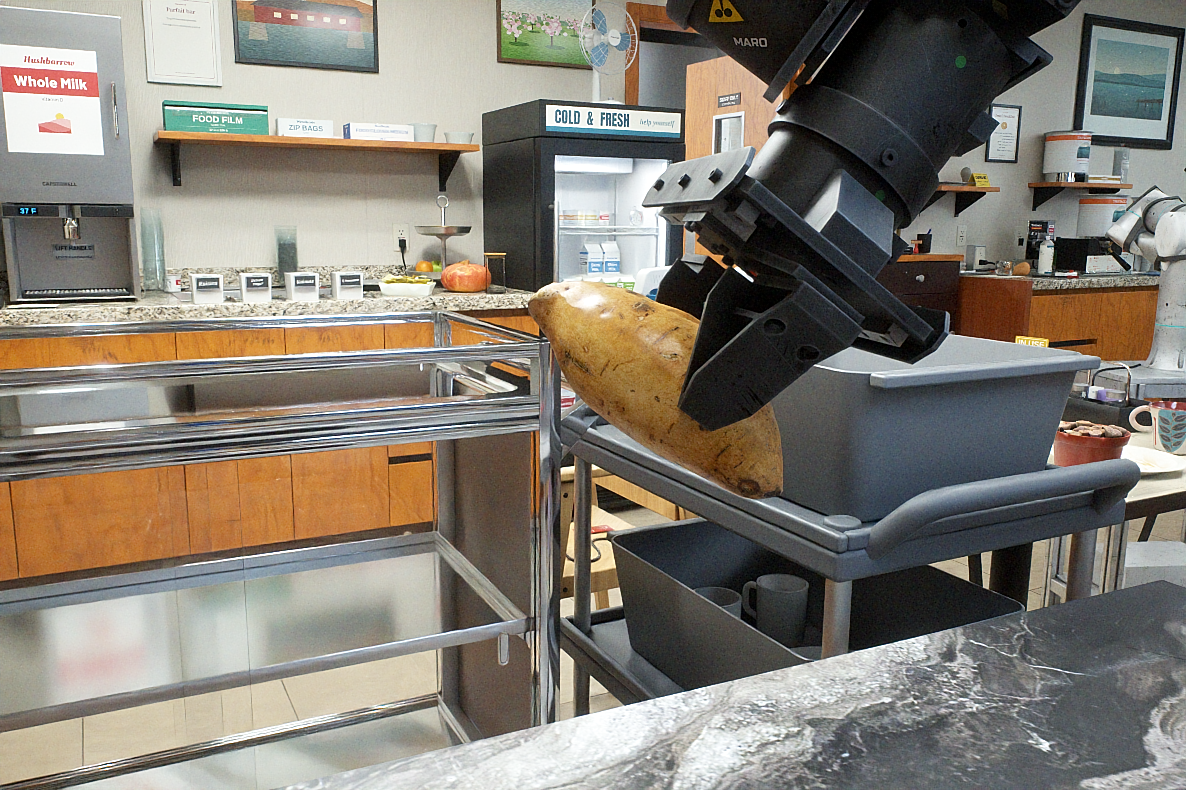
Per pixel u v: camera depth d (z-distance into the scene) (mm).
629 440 1467
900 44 328
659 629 1427
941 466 1098
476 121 4001
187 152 3526
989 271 5269
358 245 3864
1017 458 1156
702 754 698
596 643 1554
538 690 1269
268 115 3631
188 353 3025
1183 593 1009
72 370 964
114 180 2975
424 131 3909
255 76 3588
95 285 3203
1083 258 4943
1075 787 661
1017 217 5547
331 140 3509
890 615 1475
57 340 2854
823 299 287
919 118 327
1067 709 767
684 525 1597
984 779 670
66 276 3160
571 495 1803
